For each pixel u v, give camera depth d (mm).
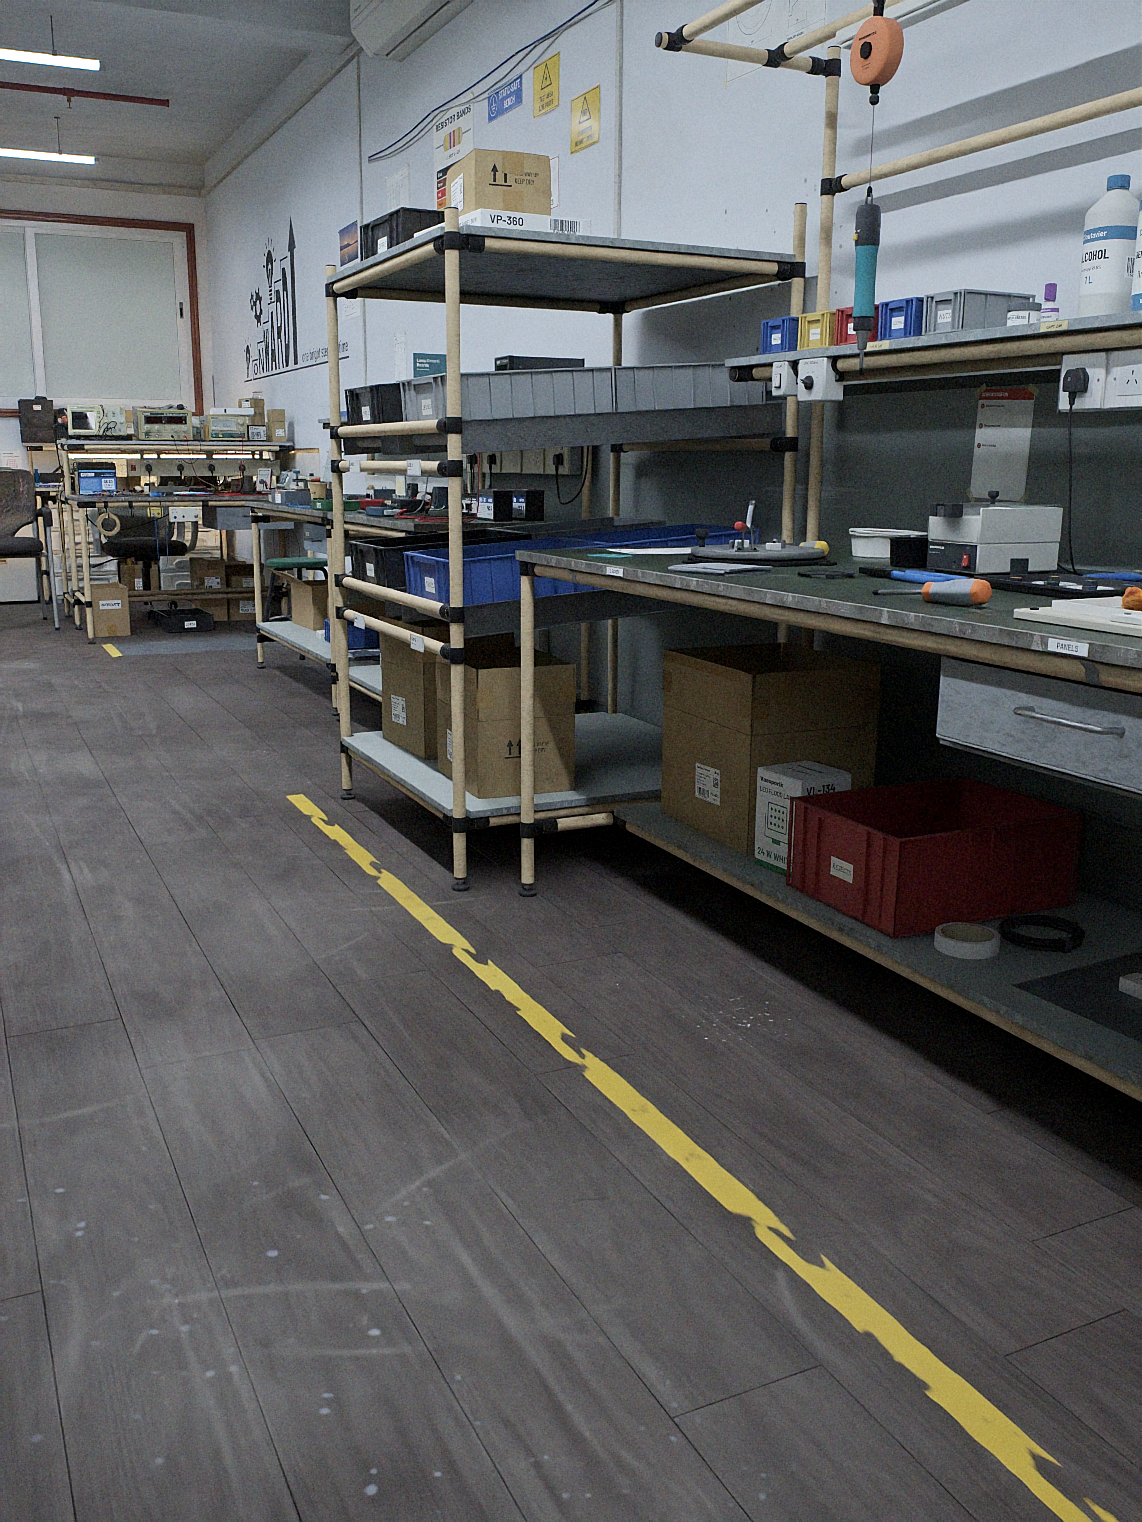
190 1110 1907
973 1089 1987
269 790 3758
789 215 3067
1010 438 2507
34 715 4831
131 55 6439
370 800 3655
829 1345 1406
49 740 4404
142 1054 2086
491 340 4716
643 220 3673
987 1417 1298
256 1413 1299
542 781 3009
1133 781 1363
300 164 6732
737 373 2817
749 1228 1623
